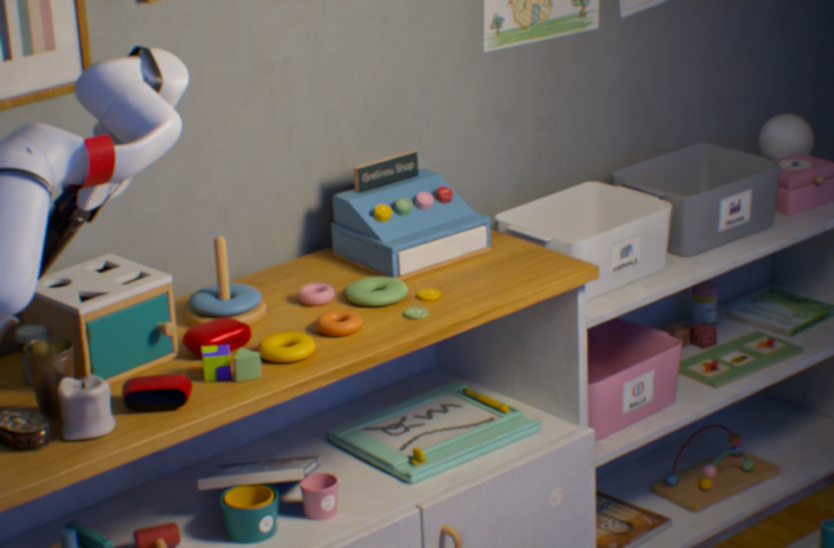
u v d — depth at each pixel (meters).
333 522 3.155
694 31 3.990
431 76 3.545
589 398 3.597
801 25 4.215
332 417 3.513
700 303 4.058
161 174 3.207
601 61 3.830
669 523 3.881
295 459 3.276
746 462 4.040
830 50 4.304
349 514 3.177
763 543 3.948
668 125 4.010
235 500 3.145
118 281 2.987
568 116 3.808
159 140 2.474
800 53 4.237
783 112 4.250
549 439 3.397
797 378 4.344
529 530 3.385
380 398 3.579
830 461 4.117
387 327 3.112
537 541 3.406
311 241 3.456
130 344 2.962
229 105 3.263
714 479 4.026
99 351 2.923
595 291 3.543
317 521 3.160
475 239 3.369
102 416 2.779
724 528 3.905
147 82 2.539
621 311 3.519
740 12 4.070
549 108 3.768
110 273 3.006
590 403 3.602
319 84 3.378
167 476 3.327
